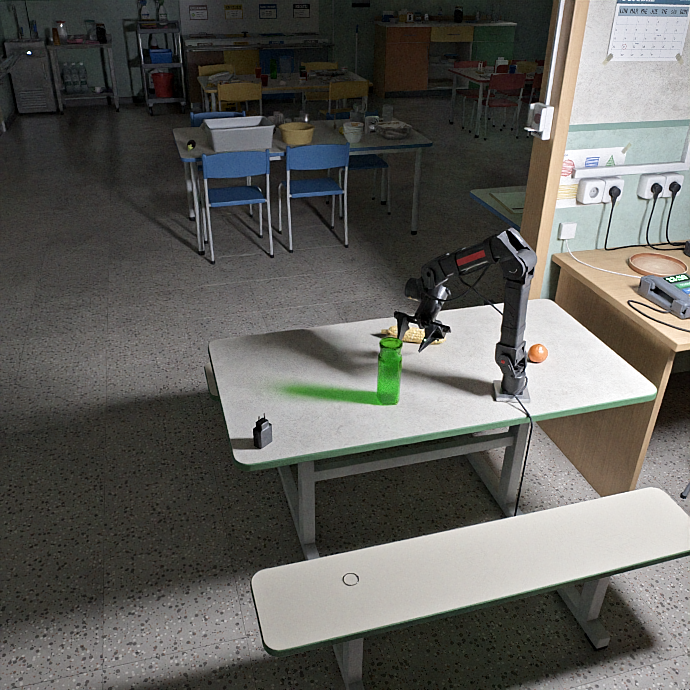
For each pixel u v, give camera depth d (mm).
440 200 5387
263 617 1573
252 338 2144
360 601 1616
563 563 1721
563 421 2678
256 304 3797
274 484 2537
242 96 6217
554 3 2221
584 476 2583
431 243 4605
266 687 1837
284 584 1656
